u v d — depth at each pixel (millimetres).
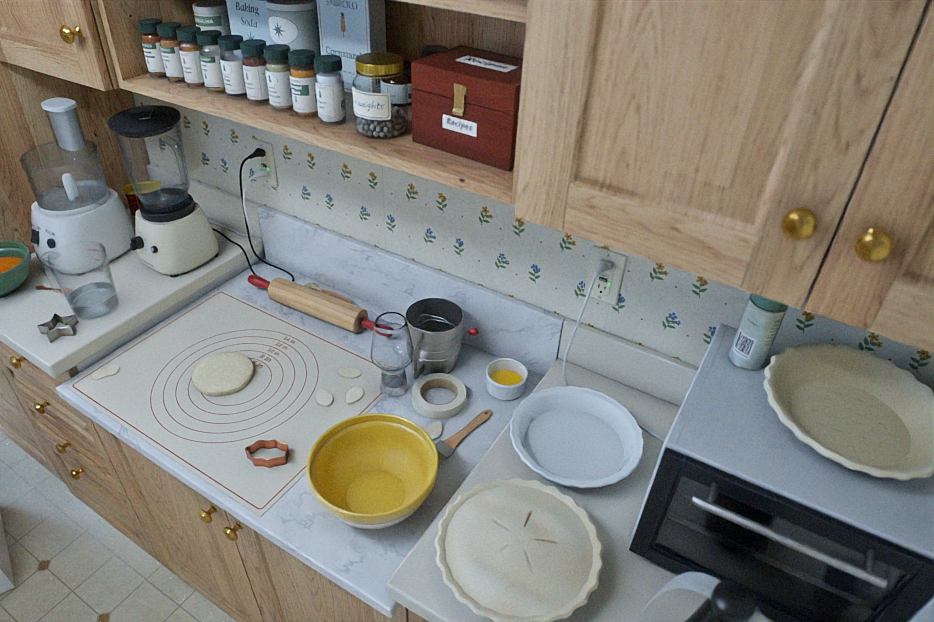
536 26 702
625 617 914
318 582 1192
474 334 1338
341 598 1172
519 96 867
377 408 1319
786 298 712
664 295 1176
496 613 860
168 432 1240
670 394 1260
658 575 970
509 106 870
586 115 732
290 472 1177
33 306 1440
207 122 1611
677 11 620
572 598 886
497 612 865
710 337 1170
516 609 868
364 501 1125
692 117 666
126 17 1167
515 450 1161
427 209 1373
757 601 888
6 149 1478
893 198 602
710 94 645
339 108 1029
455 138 949
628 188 754
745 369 967
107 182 1742
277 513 1106
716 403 908
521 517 971
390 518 1008
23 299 1460
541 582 892
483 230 1322
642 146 712
